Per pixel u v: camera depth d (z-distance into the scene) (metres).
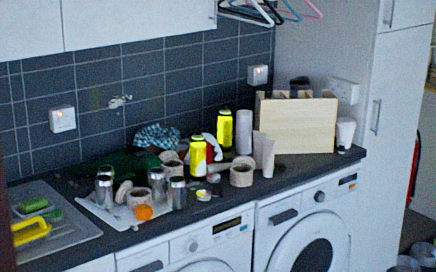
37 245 1.960
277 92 2.655
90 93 2.461
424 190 3.909
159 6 2.143
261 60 2.998
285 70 3.008
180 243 2.212
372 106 2.677
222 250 2.377
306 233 2.587
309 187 2.561
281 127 2.599
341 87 2.682
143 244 2.102
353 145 2.750
